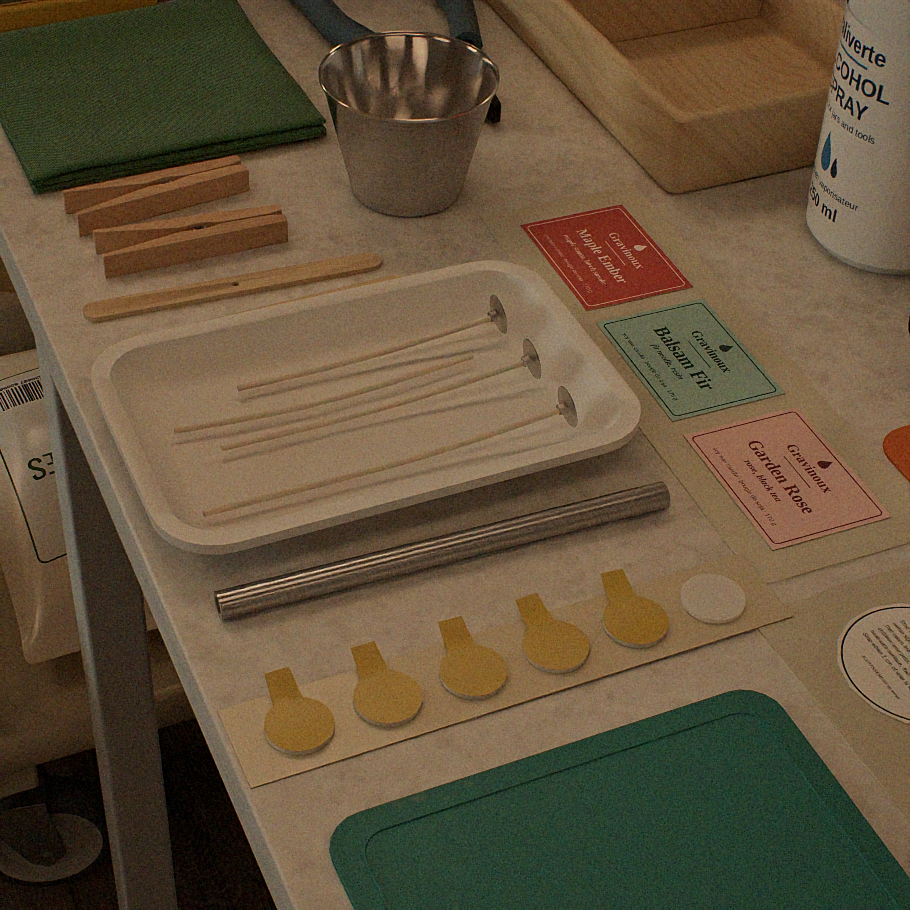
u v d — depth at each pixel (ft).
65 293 2.141
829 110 2.175
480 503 1.888
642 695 1.693
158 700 4.016
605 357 2.003
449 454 1.939
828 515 1.889
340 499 1.877
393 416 1.984
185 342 2.003
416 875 1.521
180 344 2.001
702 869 1.538
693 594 1.784
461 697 1.676
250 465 1.912
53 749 3.968
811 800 1.599
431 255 2.233
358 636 1.735
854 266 2.248
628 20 2.618
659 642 1.741
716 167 2.354
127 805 3.678
